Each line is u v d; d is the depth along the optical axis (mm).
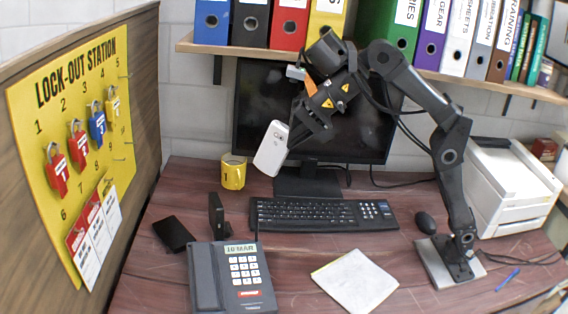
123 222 747
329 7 668
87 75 517
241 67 883
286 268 734
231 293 611
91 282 494
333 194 1009
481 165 895
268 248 791
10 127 309
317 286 687
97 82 563
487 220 812
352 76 611
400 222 917
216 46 694
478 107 1107
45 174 390
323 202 965
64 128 449
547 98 766
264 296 616
